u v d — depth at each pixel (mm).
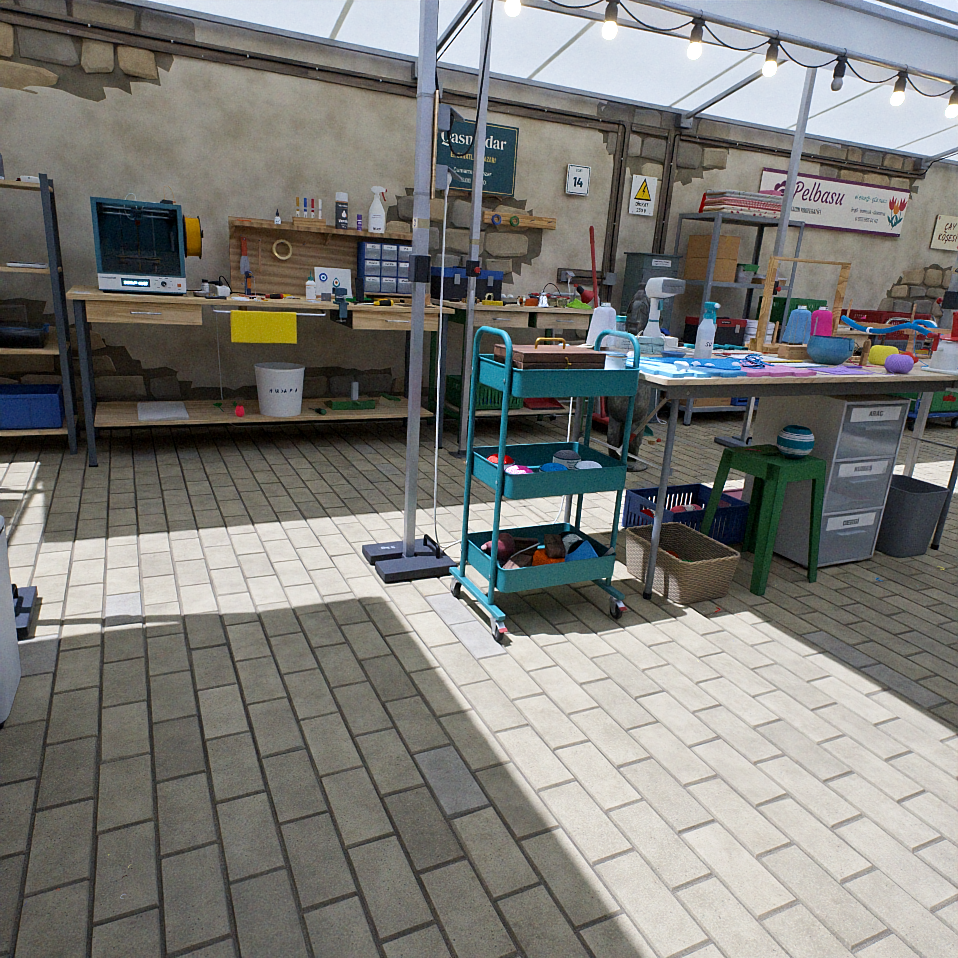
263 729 1598
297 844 1297
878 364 2737
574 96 4595
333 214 4165
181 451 3681
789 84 4604
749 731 1712
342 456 3790
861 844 1394
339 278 4005
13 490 2965
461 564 2217
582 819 1401
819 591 2523
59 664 1793
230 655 1887
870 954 1167
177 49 3608
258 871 1238
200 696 1701
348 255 4112
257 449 3815
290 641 1965
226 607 2126
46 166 3533
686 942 1162
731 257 4951
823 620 2307
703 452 4424
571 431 4750
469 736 1622
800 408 2662
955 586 2651
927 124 5355
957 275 3318
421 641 2010
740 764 1594
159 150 3711
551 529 2391
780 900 1253
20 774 1424
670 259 4891
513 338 4905
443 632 2066
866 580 2656
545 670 1907
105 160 3628
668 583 2362
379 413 3984
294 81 3877
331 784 1447
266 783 1446
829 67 2915
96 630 1956
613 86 4518
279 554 2518
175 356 4023
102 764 1463
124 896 1176
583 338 5169
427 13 2000
